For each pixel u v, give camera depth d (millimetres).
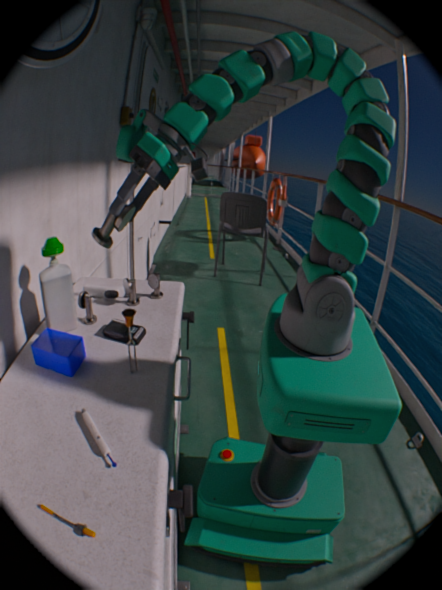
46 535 219
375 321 1783
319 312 460
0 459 289
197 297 2449
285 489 645
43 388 490
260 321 2183
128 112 1394
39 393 473
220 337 1933
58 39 374
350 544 665
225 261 3382
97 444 404
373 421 381
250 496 699
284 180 4077
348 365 464
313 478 750
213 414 1313
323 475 757
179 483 945
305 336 485
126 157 444
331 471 768
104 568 215
